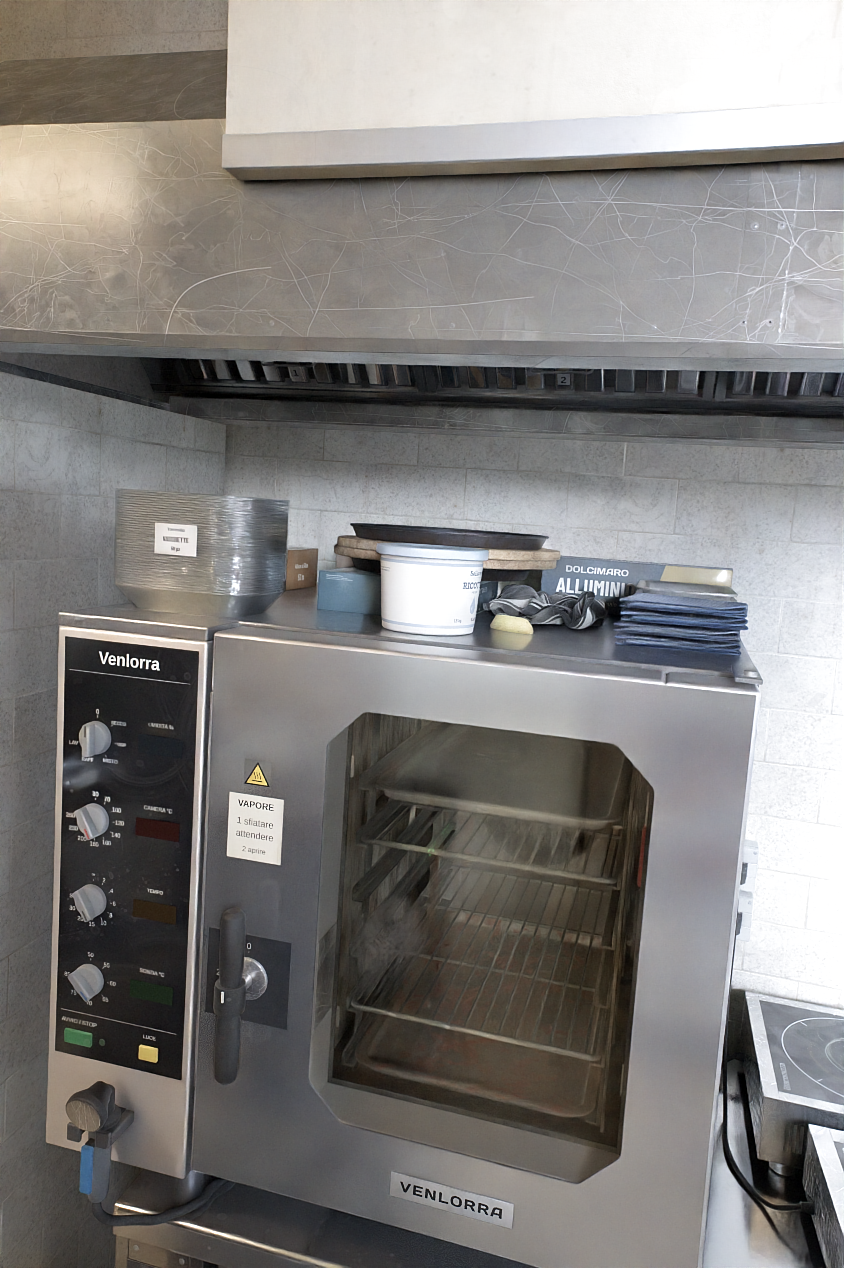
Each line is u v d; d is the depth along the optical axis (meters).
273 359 1.012
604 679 1.000
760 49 0.770
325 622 1.249
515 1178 1.091
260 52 0.883
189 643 1.132
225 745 1.133
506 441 1.789
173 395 1.929
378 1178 1.140
